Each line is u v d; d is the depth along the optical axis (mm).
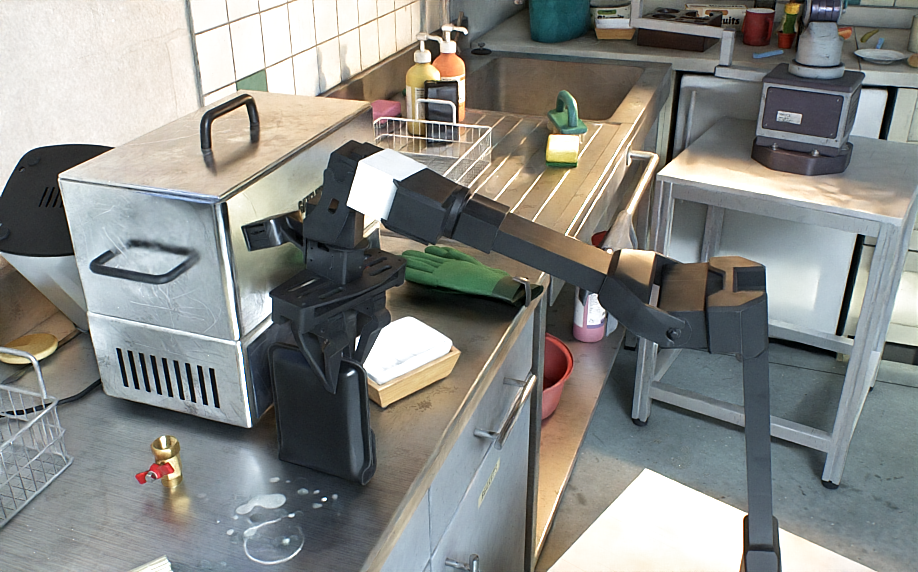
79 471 921
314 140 998
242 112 1085
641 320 696
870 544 2064
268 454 943
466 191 741
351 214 767
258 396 954
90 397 1041
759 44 2606
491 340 1145
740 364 2753
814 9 2069
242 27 1556
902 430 2446
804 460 2337
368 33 2026
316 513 861
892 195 2003
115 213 889
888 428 2455
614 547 1063
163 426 989
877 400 2574
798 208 1998
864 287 2617
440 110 1835
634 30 2677
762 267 725
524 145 1854
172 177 886
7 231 998
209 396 956
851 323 2678
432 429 978
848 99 2023
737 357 707
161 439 889
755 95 2509
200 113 1083
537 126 1969
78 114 1232
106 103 1281
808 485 2249
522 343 1347
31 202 1017
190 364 945
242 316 903
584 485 2259
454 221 735
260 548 820
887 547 2055
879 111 2413
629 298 699
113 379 1000
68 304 1089
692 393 2370
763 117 2140
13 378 1076
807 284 2692
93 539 833
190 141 987
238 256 879
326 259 795
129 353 971
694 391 2625
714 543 1067
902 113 2378
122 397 1009
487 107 2542
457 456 1107
